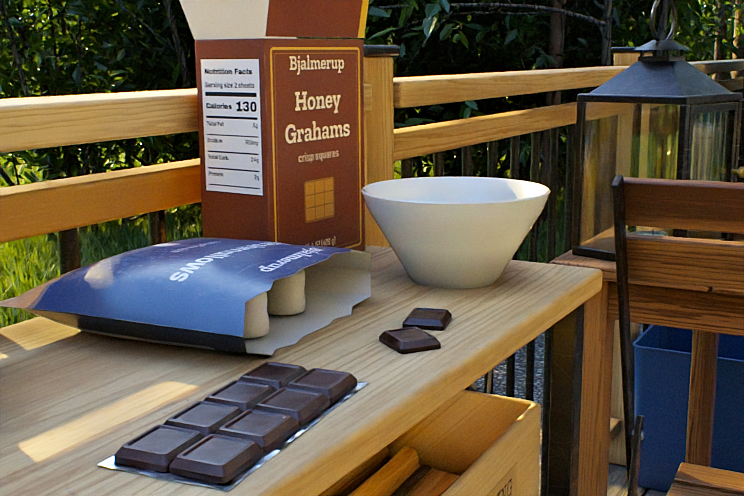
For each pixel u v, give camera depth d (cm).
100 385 54.5
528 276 80.1
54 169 553.5
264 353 59.4
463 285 75.8
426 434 88.4
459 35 426.7
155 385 54.4
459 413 86.4
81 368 57.5
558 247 506.5
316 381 52.7
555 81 161.4
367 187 79.9
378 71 111.4
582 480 129.2
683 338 235.1
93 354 60.2
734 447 208.8
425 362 58.1
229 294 58.4
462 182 85.1
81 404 51.6
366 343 62.0
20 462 44.3
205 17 82.2
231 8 85.4
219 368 57.3
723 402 207.9
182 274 60.8
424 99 120.0
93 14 551.7
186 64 523.5
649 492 219.4
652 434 217.4
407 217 72.6
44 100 72.4
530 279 79.0
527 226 74.9
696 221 87.6
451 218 71.3
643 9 580.6
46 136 68.8
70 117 70.6
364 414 49.8
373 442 48.9
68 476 42.7
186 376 55.9
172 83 517.5
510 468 76.9
